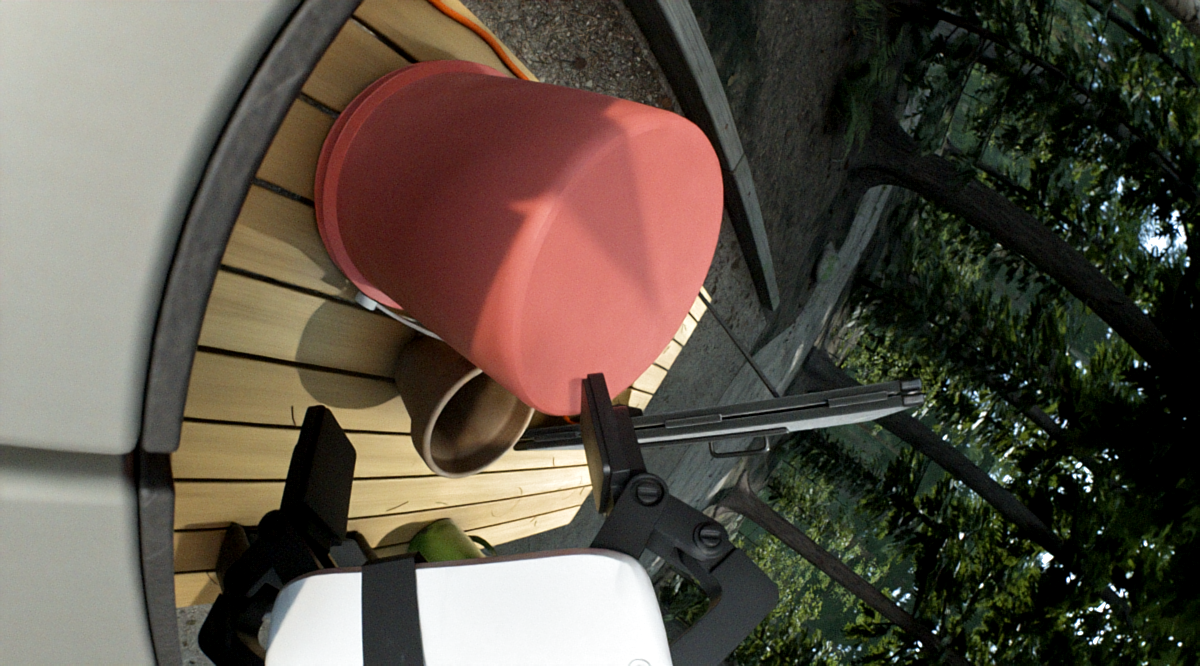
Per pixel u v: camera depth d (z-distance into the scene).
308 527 0.108
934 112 1.710
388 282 0.199
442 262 0.152
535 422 0.584
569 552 0.098
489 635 0.080
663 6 0.690
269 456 0.293
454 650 0.077
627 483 0.122
